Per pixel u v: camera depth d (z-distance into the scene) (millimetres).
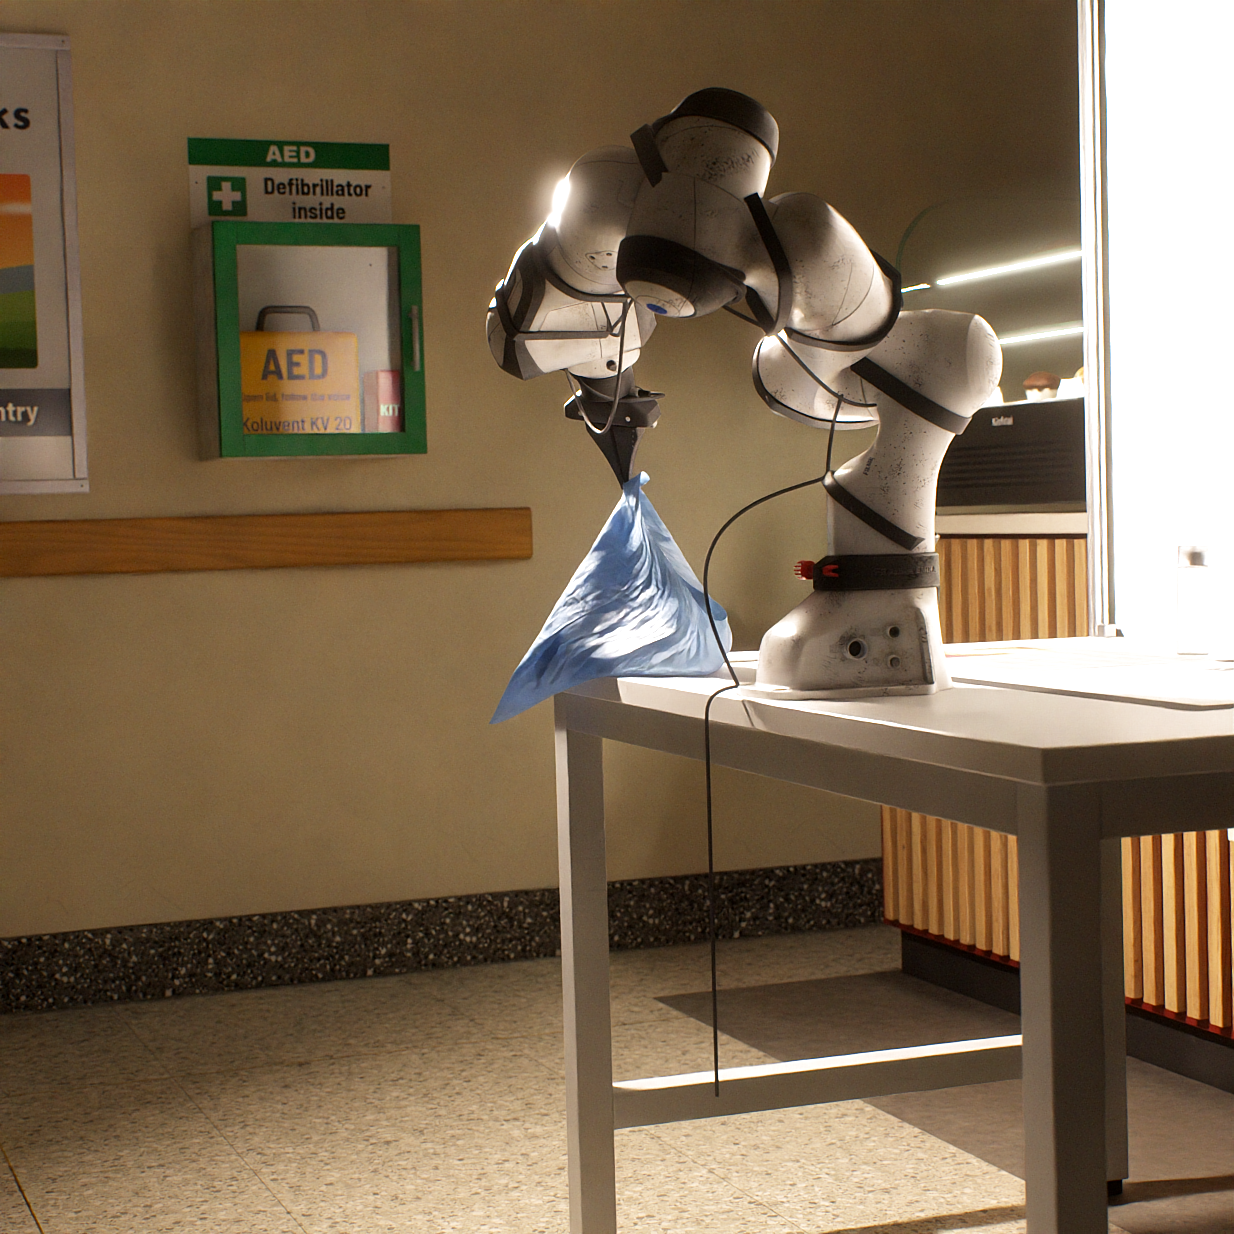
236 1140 3581
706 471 5090
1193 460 2995
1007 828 1859
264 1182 3350
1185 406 3005
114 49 4596
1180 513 3025
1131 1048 3945
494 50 4881
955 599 4338
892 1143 3457
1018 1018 4264
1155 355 3061
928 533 2358
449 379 4869
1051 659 2757
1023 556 4107
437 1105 3756
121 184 4610
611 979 4722
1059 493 4077
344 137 4770
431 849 4889
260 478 4730
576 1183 2916
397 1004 4542
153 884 4679
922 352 2305
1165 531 3057
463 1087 3868
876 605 2327
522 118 4909
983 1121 3565
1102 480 3171
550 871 4988
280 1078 3969
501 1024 4336
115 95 4600
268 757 4755
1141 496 3103
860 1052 4034
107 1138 3617
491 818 4935
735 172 2106
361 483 4808
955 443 4408
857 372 2329
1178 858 3729
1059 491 4076
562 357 2498
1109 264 3157
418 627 4863
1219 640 2946
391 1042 4215
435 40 4834
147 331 4638
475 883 4927
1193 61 2958
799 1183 3267
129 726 4650
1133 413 3114
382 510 4826
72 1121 3727
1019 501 4202
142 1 4613
